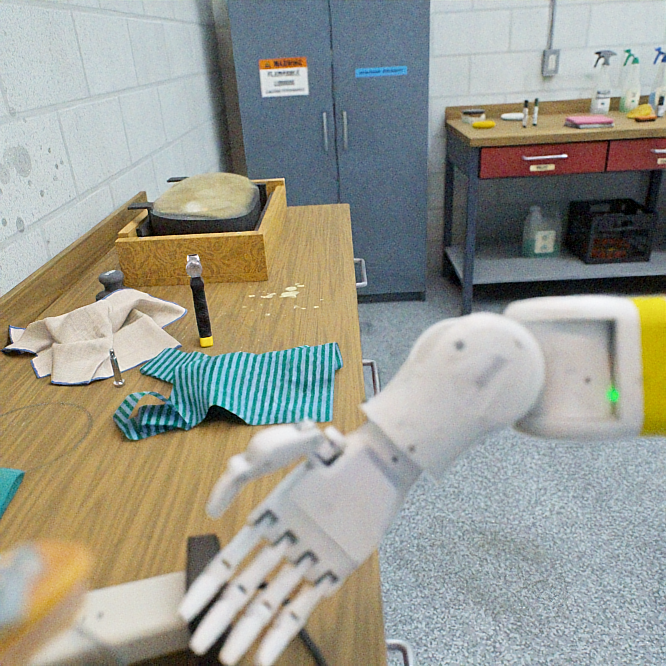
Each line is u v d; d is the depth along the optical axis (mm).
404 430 388
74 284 1263
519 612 1489
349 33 2666
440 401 382
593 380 398
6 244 1086
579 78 3178
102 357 910
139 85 1855
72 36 1399
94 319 946
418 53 2701
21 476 680
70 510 632
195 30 2633
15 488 664
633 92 3047
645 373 388
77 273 1283
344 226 1548
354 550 407
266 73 2738
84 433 760
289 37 2674
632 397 389
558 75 3172
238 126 3292
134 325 978
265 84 2758
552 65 3102
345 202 3005
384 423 395
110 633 428
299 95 2782
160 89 2072
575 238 3244
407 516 1809
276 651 392
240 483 385
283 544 416
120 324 1007
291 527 412
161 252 1193
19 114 1151
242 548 409
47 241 1236
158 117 2034
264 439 386
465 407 381
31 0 1217
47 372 910
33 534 603
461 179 3417
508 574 1595
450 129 3088
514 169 2700
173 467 688
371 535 408
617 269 3034
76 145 1393
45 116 1252
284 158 2910
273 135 2862
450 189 3361
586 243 3102
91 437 751
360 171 2936
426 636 1443
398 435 389
